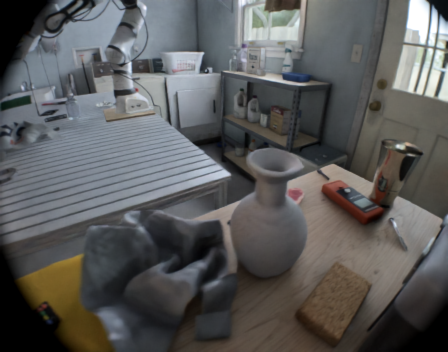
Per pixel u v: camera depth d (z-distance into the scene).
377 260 0.368
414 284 0.162
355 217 0.463
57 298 0.283
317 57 1.611
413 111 1.172
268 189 0.283
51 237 0.459
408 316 0.163
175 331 0.265
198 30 3.003
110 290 0.287
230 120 2.188
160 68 2.728
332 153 1.564
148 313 0.280
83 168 0.710
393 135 1.309
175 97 2.438
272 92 2.118
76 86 2.485
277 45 1.956
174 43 2.934
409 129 1.223
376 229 0.437
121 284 0.304
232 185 2.132
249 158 0.282
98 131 1.026
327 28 1.471
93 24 2.312
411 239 0.409
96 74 2.368
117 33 1.061
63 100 1.687
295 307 0.299
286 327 0.274
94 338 0.243
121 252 0.309
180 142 0.922
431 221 0.454
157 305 0.276
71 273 0.325
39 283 0.298
